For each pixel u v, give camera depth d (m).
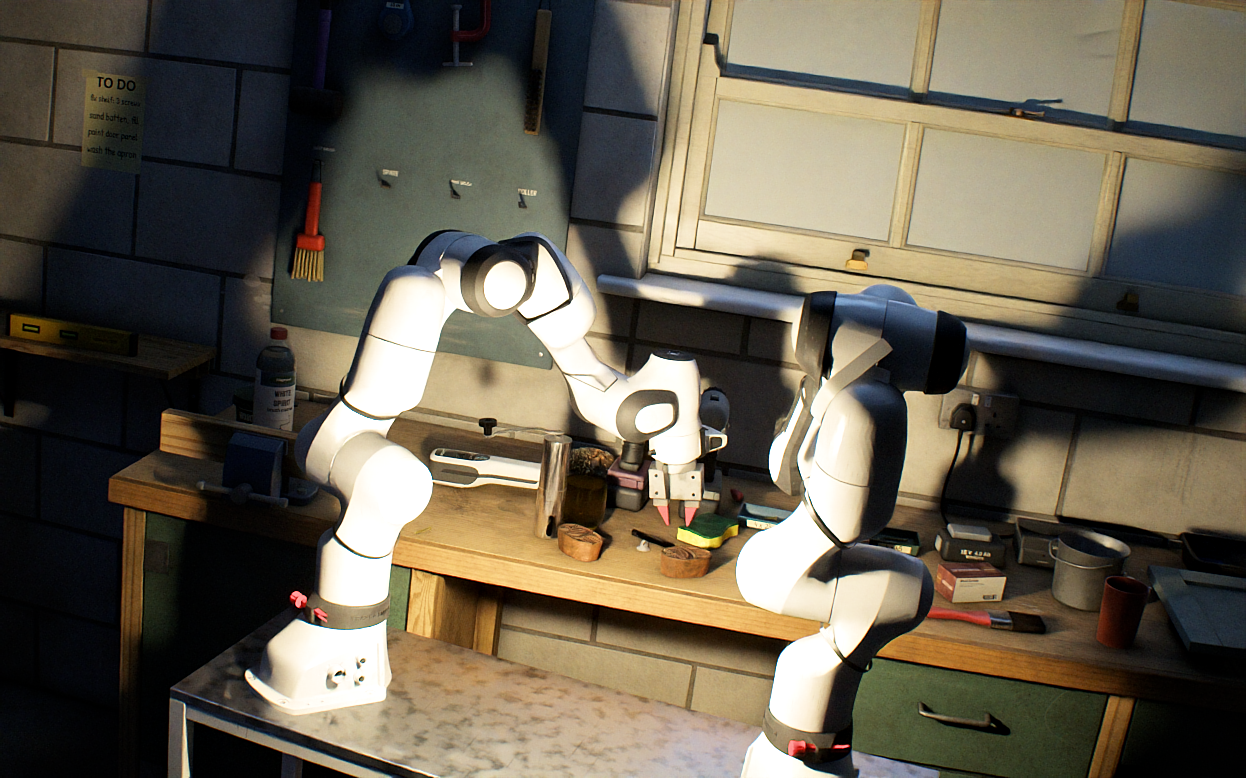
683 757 1.939
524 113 2.718
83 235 3.051
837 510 1.672
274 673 1.971
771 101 2.788
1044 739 2.153
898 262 2.783
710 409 2.504
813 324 1.680
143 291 3.040
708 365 2.790
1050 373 2.644
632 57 2.723
